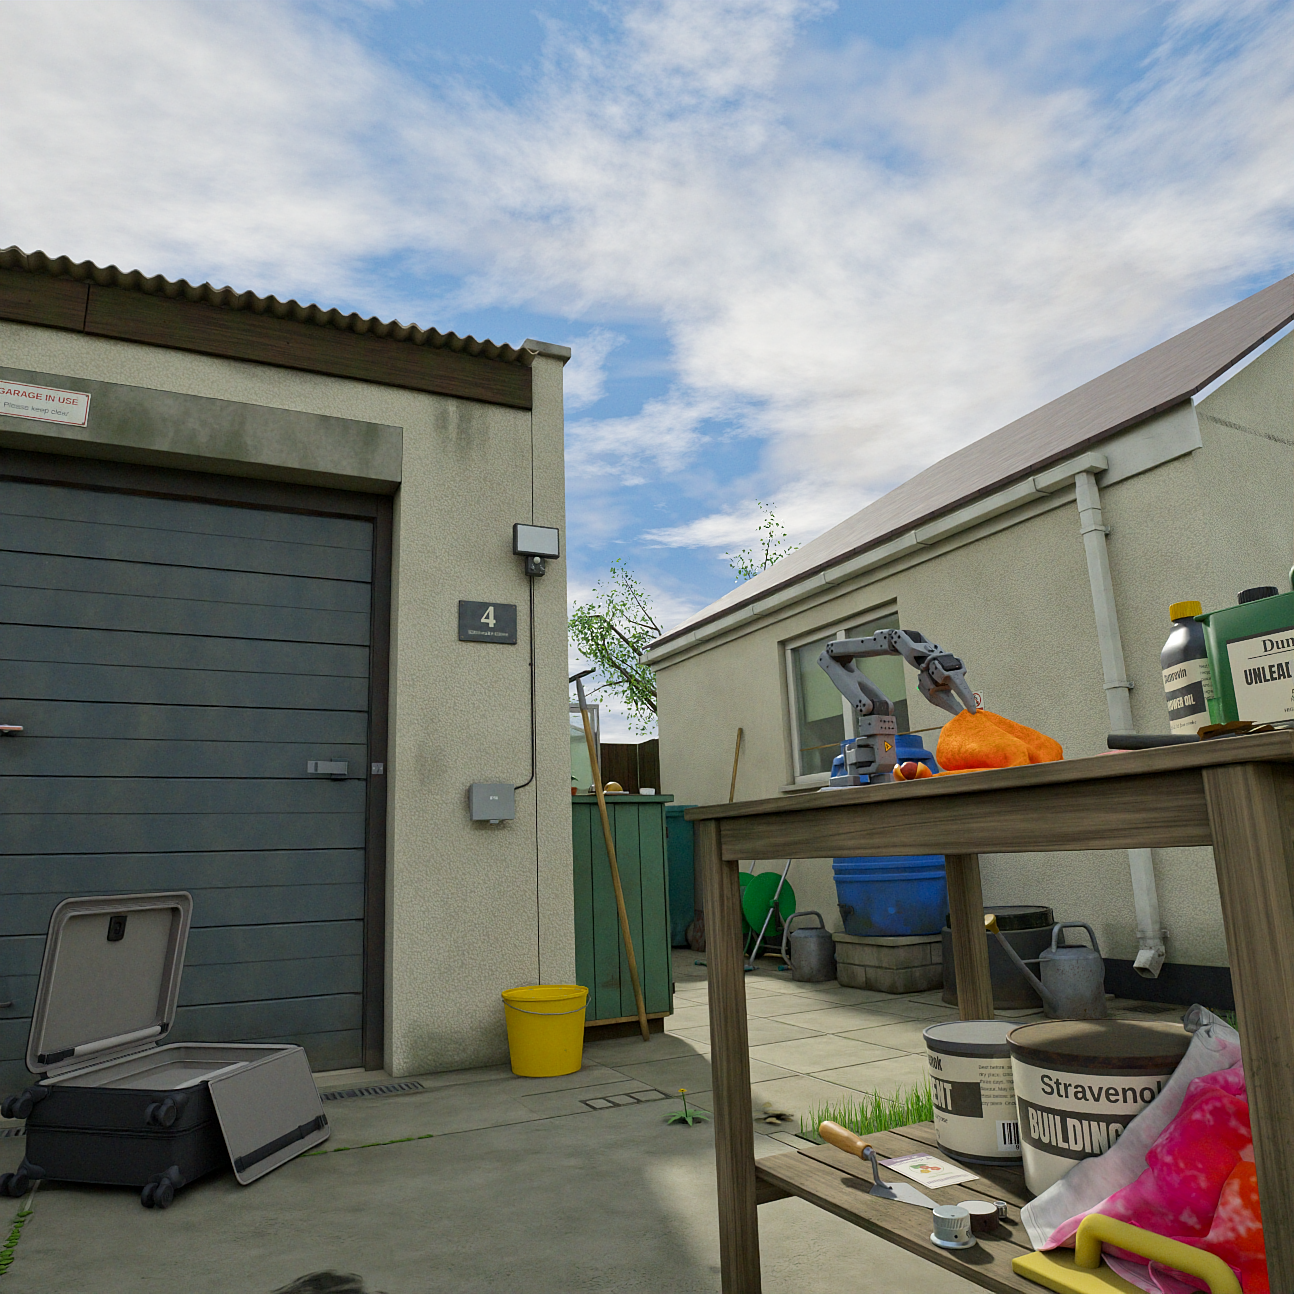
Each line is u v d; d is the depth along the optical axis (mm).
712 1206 1810
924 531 4933
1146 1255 884
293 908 3141
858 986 4510
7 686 2900
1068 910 4133
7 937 2761
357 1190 1959
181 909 2537
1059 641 4280
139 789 3009
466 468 3589
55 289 3033
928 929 4379
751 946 5973
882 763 1400
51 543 3043
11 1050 2700
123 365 3103
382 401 3494
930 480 7660
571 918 3393
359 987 3179
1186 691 1240
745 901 5580
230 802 3124
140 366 3128
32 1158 1970
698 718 7221
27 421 2934
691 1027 3717
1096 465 4031
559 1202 1862
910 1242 1082
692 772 7250
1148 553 3897
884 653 1411
